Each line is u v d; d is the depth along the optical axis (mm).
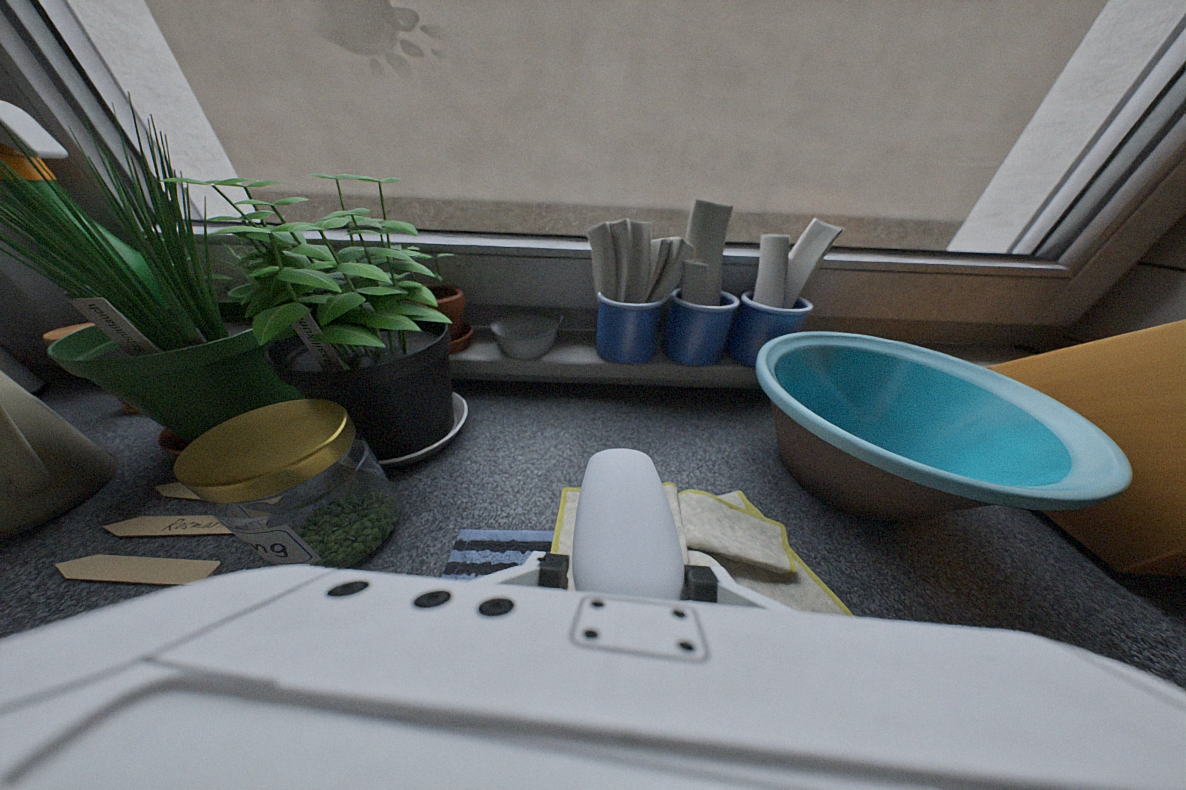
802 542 237
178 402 241
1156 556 204
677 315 344
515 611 69
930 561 228
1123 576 225
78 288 206
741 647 62
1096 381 233
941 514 262
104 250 198
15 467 192
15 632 175
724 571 116
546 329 400
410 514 244
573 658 56
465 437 316
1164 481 203
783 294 351
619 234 327
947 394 279
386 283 261
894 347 307
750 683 53
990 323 432
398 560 215
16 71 277
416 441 278
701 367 370
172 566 205
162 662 51
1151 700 54
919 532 247
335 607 67
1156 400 208
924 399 291
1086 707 51
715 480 283
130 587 196
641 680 52
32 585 195
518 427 332
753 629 67
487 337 411
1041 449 215
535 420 342
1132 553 214
